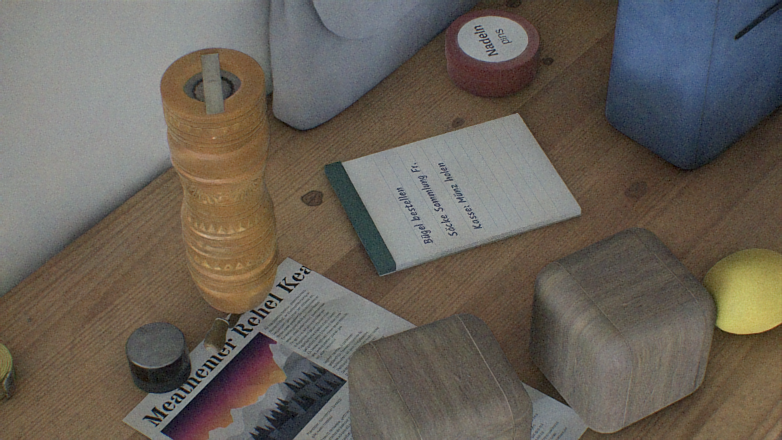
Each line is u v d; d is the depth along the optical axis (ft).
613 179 3.980
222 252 3.423
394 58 4.197
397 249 3.803
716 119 3.897
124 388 3.561
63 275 3.778
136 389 3.560
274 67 3.979
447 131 4.091
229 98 3.183
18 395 3.547
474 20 4.220
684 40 3.732
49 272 3.784
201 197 3.330
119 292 3.744
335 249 3.831
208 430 3.482
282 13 3.865
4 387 3.506
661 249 3.436
